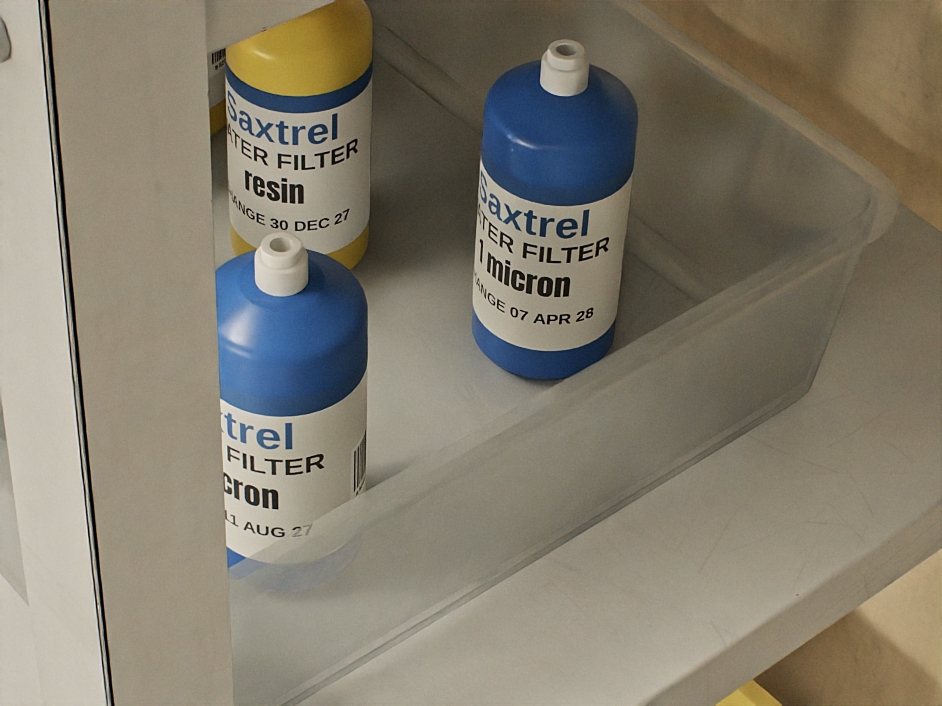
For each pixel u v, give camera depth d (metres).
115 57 0.424
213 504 0.520
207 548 0.527
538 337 0.817
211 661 0.554
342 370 0.698
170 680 0.547
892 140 0.972
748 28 1.015
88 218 0.443
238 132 0.826
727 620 0.761
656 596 0.767
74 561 0.513
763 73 1.020
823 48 0.982
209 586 0.536
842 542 0.788
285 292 0.690
